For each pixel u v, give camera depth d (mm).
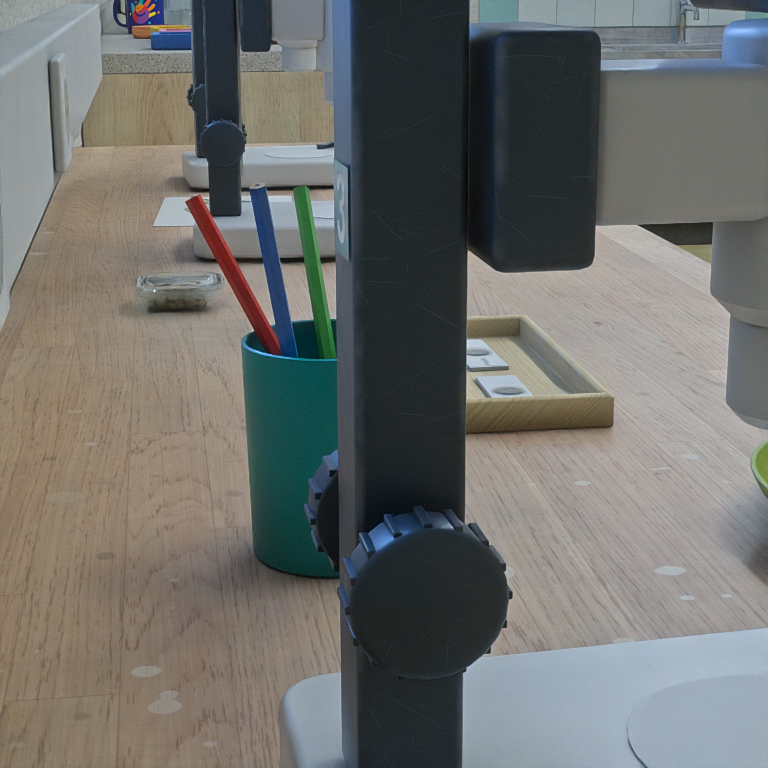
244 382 688
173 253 1467
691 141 394
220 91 1432
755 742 467
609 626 634
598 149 391
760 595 664
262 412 675
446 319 398
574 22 5905
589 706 492
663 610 649
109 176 2012
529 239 386
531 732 475
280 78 2726
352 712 432
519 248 386
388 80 379
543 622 638
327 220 1438
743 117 395
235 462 846
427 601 389
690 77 390
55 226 1624
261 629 633
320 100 2746
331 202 1548
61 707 567
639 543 725
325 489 449
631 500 783
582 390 948
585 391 942
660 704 491
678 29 5916
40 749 536
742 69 393
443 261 394
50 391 990
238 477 821
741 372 430
